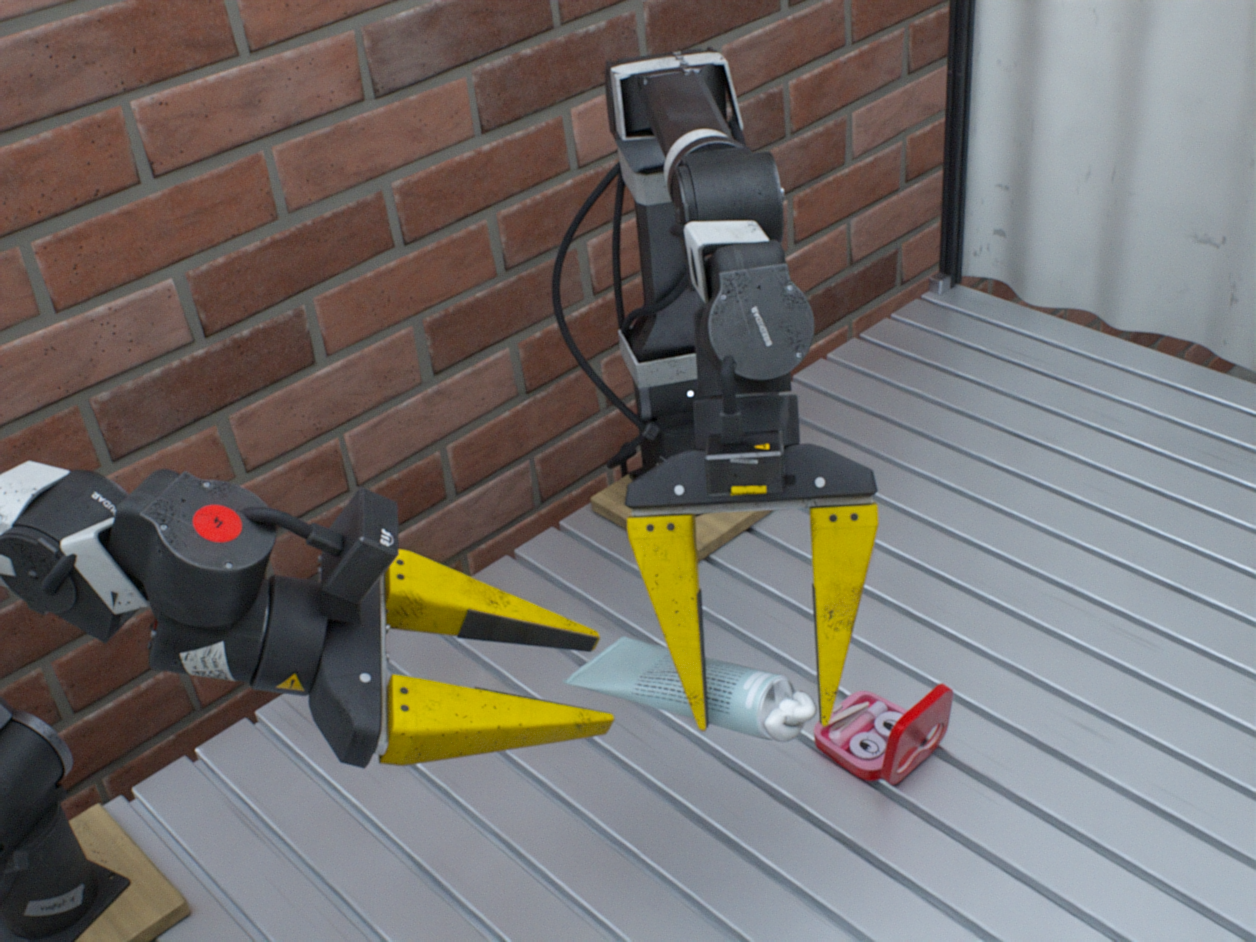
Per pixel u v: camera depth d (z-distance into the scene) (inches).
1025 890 38.09
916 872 38.88
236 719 57.72
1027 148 60.31
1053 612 46.92
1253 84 52.54
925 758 42.22
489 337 59.49
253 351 51.73
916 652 45.95
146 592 28.29
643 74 39.66
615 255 48.51
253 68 47.67
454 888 39.85
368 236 53.43
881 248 76.93
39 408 46.92
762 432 31.26
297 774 43.99
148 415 49.73
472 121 54.86
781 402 32.64
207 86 46.78
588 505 54.16
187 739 56.36
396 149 52.85
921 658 45.71
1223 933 36.48
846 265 75.06
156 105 45.82
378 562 28.54
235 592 27.81
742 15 62.83
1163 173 56.68
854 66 69.43
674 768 42.79
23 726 37.24
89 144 44.82
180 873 41.19
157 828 43.33
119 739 54.03
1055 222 60.91
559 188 59.10
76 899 38.82
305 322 52.83
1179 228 57.60
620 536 52.39
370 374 55.87
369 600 31.25
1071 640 45.94
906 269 79.15
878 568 49.57
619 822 41.27
